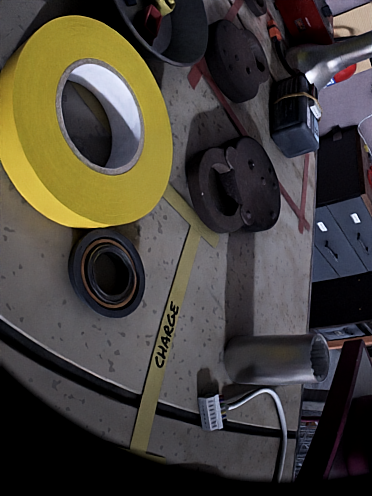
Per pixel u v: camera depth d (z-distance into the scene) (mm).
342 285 2173
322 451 224
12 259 75
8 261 73
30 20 114
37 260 84
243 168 213
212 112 229
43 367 62
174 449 79
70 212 89
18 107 83
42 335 70
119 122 138
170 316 125
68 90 125
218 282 166
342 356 408
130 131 135
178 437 86
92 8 152
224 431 107
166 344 114
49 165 87
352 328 1979
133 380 90
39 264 84
